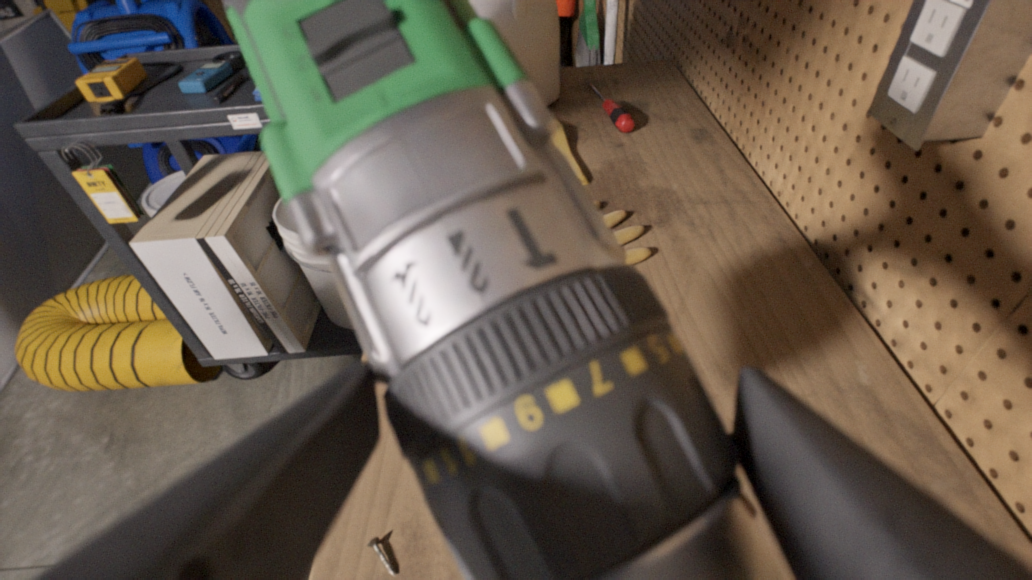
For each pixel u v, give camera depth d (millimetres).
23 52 2015
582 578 69
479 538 75
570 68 1022
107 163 2275
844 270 534
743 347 477
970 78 334
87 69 1692
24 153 1902
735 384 447
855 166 504
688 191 673
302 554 70
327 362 1618
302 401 80
